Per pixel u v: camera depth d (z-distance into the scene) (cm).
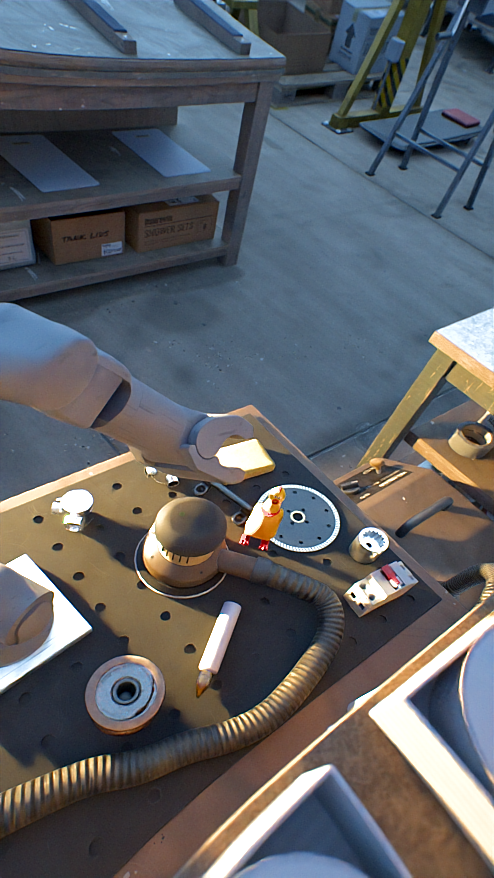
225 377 225.6
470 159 331.8
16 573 57.1
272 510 70.7
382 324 270.2
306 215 326.6
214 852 28.6
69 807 57.1
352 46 447.0
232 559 72.1
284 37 407.0
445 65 339.6
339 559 80.8
